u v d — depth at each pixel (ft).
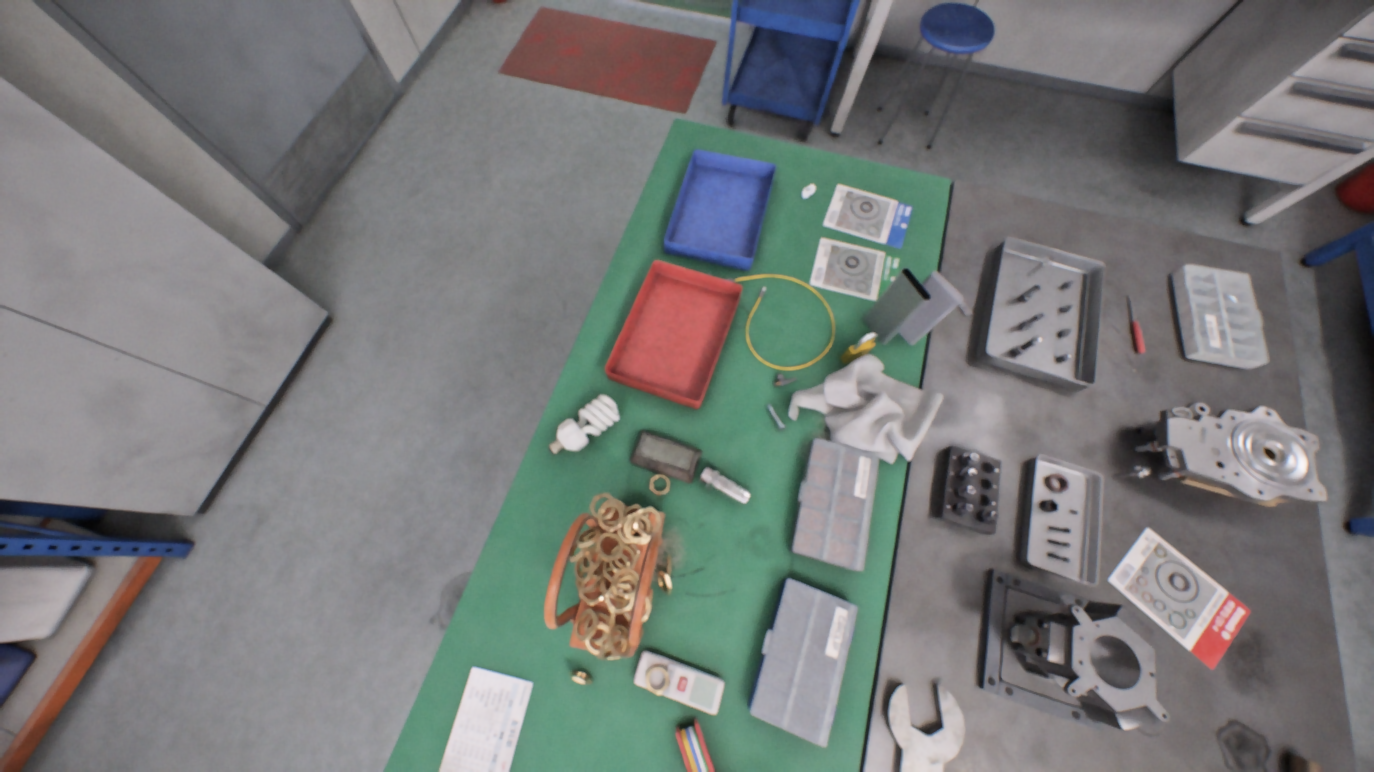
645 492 2.621
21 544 3.838
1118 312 2.955
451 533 5.187
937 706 2.218
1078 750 2.158
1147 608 2.356
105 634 4.632
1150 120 7.123
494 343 6.016
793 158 3.467
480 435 5.582
